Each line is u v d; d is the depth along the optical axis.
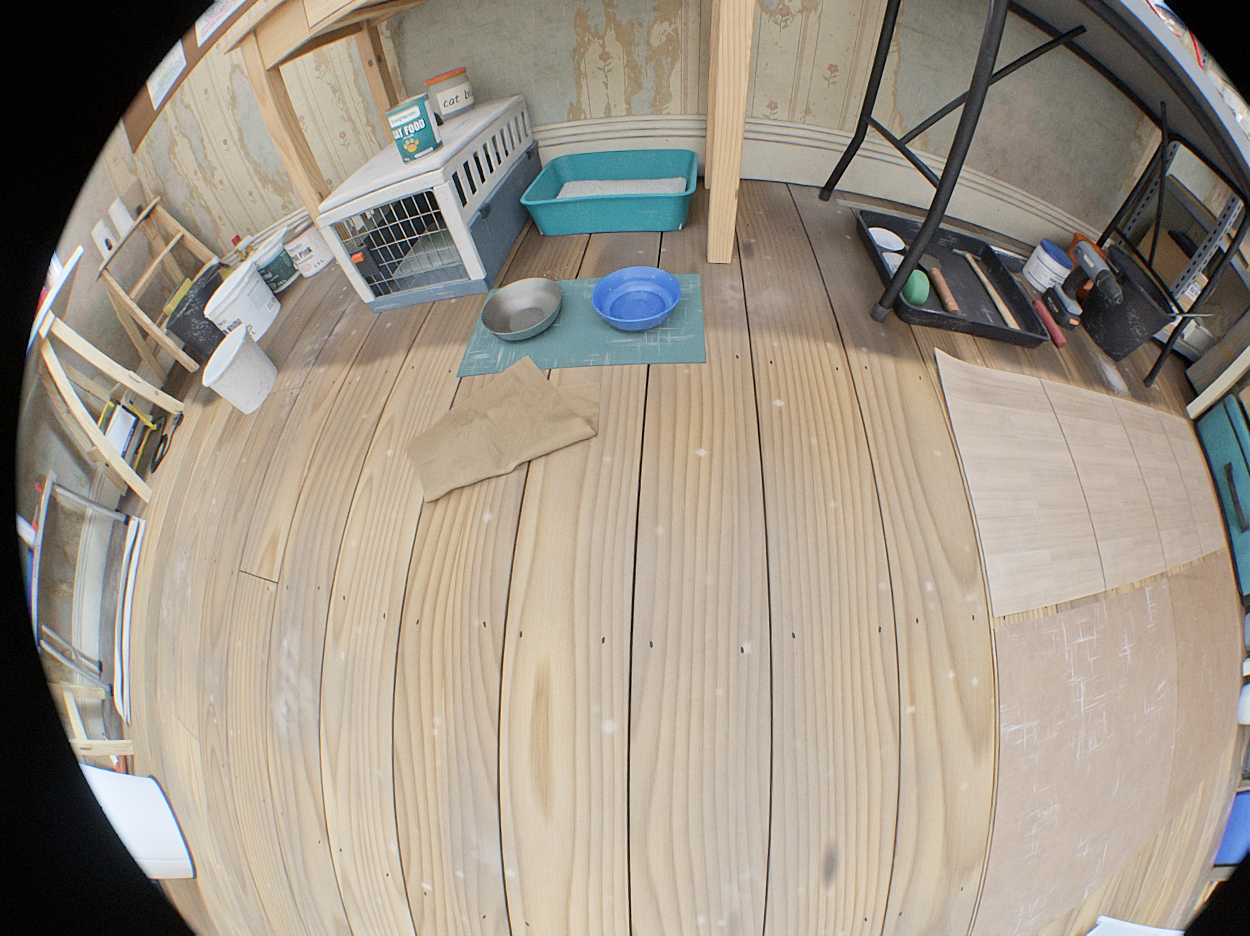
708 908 0.291
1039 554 0.472
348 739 0.350
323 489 0.507
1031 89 0.448
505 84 0.612
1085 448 0.558
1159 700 0.328
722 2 0.276
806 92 0.662
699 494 0.514
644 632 0.441
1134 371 0.691
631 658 0.448
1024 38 0.316
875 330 0.651
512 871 0.301
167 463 0.525
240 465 0.524
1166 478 0.535
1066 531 0.486
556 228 0.747
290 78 0.315
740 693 0.412
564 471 0.526
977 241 0.771
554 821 0.339
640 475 0.549
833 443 0.549
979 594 0.454
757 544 0.487
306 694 0.366
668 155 0.796
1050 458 0.545
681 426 0.557
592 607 0.452
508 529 0.490
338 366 0.623
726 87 0.404
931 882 0.282
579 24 0.496
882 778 0.360
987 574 0.463
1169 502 0.507
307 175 0.390
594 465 0.530
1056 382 0.627
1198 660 0.336
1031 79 0.420
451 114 0.558
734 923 0.279
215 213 0.545
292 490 0.504
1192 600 0.401
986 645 0.424
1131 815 0.233
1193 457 0.570
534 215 0.710
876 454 0.543
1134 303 0.529
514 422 0.554
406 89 0.538
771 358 0.613
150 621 0.329
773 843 0.332
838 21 0.466
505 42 0.503
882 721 0.392
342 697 0.375
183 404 0.611
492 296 0.617
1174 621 0.391
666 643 0.436
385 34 0.360
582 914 0.280
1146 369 0.706
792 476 0.526
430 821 0.318
